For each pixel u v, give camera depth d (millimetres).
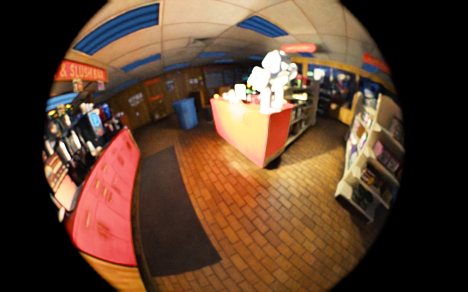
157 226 796
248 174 1392
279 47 2002
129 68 1451
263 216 866
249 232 749
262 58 3820
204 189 1271
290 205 883
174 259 489
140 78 2878
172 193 1228
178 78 4384
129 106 3572
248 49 2534
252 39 1682
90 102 727
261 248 578
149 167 1723
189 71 4483
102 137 884
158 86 4033
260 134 1110
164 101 4314
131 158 1511
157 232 729
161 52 1538
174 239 694
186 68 4307
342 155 1169
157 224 819
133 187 1273
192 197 1176
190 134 2683
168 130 3214
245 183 1275
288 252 455
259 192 1128
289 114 1135
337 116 2308
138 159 1814
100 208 346
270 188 1141
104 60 494
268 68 771
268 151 1206
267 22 820
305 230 576
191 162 1752
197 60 3351
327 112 2659
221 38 1603
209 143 2191
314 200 812
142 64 1686
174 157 1919
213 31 1221
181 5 354
